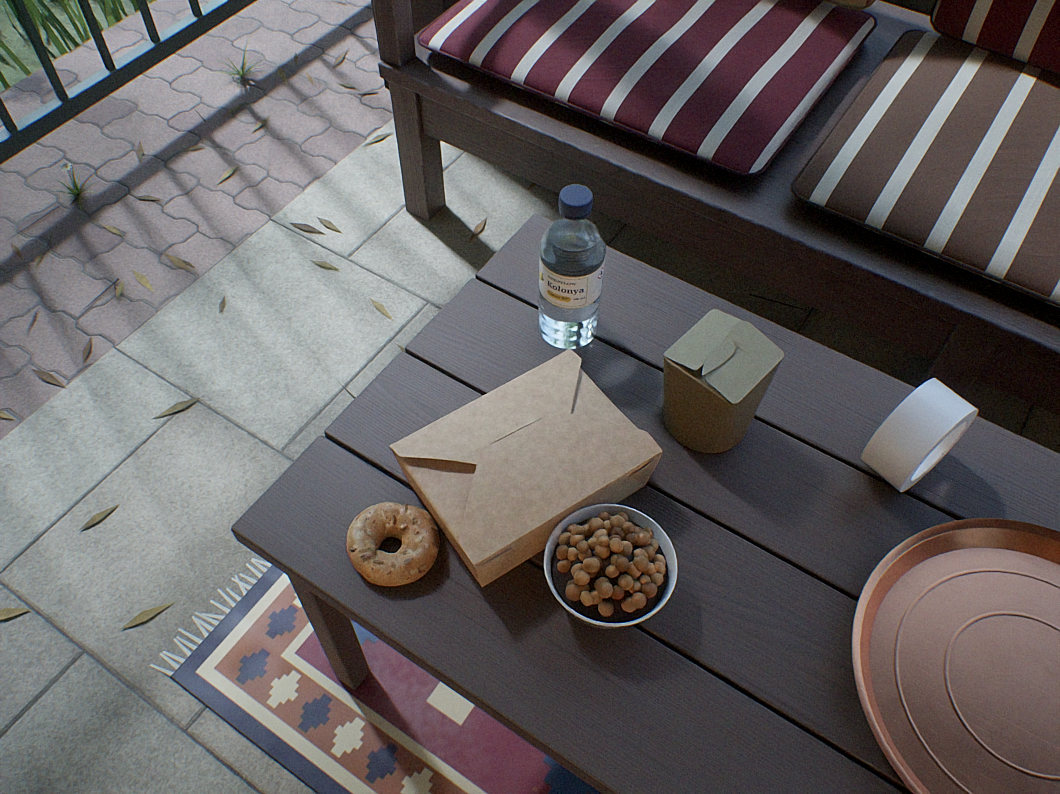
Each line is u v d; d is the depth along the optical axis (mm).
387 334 1624
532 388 897
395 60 1528
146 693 1238
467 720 1212
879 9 1651
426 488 835
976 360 1267
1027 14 1379
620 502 900
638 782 743
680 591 844
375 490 907
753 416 924
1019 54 1431
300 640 1277
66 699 1232
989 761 751
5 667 1258
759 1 1554
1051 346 1175
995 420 1518
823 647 812
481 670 798
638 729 769
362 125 1982
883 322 1328
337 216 1808
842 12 1557
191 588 1330
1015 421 1517
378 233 1780
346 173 1886
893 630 818
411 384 987
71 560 1356
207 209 1819
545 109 1468
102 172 1885
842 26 1530
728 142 1347
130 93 2047
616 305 1058
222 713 1216
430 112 1584
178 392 1544
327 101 2033
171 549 1368
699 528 883
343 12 2250
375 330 1630
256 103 2028
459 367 1002
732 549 870
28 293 1680
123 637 1285
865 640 803
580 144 1416
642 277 1085
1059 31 1363
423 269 1721
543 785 1164
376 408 968
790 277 1371
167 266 1723
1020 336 1188
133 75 1871
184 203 1829
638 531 811
